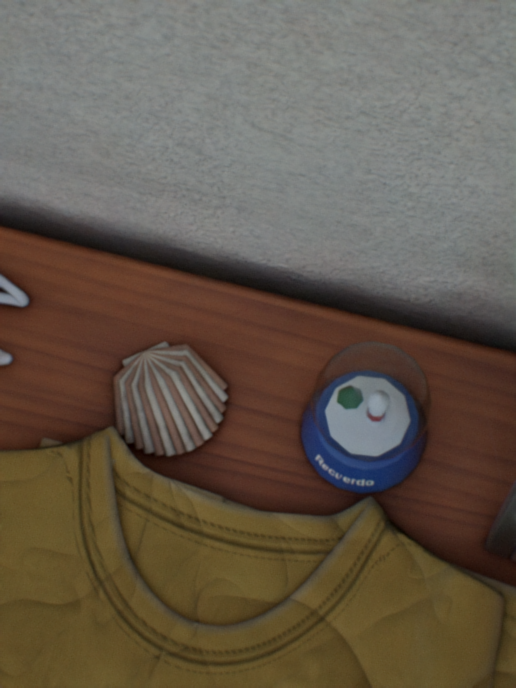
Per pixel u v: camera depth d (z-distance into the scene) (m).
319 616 0.821
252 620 0.822
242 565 0.835
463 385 0.876
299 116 0.727
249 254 0.902
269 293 0.897
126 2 0.673
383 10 0.625
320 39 0.658
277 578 0.833
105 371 0.880
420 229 0.808
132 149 0.810
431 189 0.762
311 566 0.835
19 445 0.866
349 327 0.888
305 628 0.819
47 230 0.952
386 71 0.669
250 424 0.869
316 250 0.870
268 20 0.655
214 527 0.840
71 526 0.828
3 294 0.887
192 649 0.814
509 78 0.648
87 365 0.881
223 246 0.901
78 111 0.785
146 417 0.857
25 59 0.748
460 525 0.850
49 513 0.826
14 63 0.755
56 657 0.806
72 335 0.887
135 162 0.824
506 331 0.909
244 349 0.884
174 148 0.795
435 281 0.867
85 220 0.920
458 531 0.849
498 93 0.662
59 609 0.814
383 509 0.853
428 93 0.677
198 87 0.727
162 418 0.856
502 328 0.906
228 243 0.894
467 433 0.867
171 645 0.813
